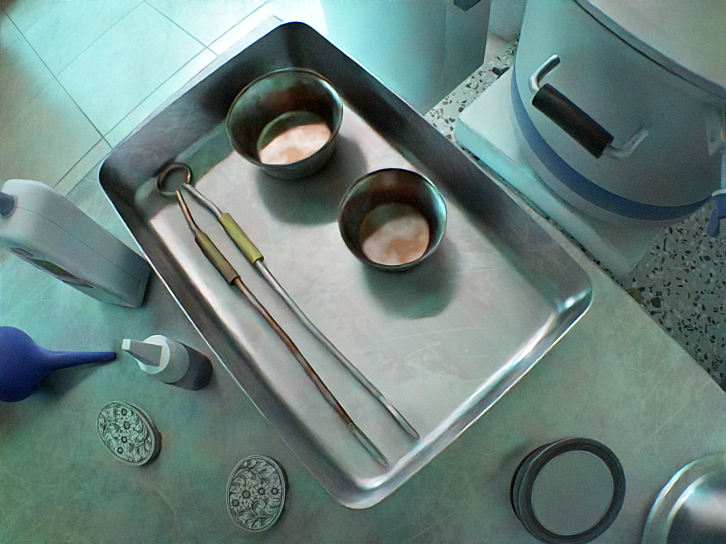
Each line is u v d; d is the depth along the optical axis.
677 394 0.285
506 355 0.305
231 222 0.338
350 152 0.356
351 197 0.313
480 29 0.969
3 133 1.523
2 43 1.691
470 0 0.802
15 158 1.477
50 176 1.431
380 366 0.312
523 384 0.300
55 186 1.417
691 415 0.280
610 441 0.283
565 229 0.680
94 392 0.325
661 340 0.297
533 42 0.487
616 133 0.447
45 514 0.302
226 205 0.354
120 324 0.338
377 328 0.319
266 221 0.347
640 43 0.318
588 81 0.424
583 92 0.441
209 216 0.353
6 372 0.289
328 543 0.284
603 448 0.247
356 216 0.326
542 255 0.294
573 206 0.638
